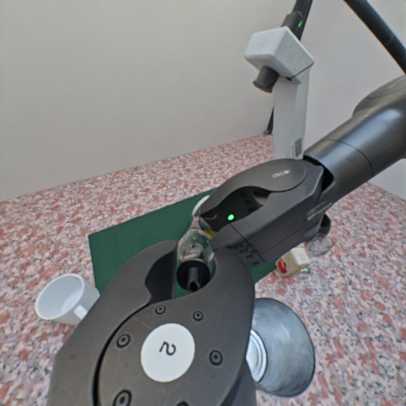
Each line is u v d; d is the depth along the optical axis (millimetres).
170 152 904
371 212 683
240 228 157
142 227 580
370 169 157
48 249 511
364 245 568
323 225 579
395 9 603
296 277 482
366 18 114
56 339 364
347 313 422
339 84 803
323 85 857
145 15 547
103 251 511
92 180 756
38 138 592
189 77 729
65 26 478
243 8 679
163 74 672
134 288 84
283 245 182
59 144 633
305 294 450
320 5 765
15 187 642
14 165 602
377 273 500
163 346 60
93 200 667
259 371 339
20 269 466
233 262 120
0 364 334
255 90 949
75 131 635
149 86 672
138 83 647
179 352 58
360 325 405
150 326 66
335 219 648
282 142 170
